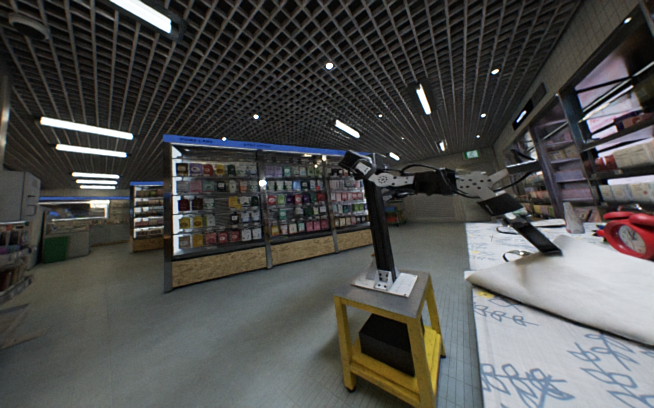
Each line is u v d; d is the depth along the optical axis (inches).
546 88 67.15
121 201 247.88
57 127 82.07
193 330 42.37
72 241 152.16
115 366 33.56
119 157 126.24
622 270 9.50
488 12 45.29
